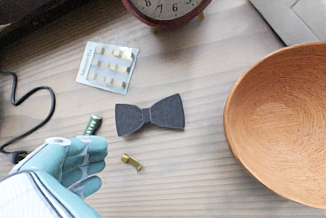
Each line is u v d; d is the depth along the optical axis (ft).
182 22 0.508
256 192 0.433
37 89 0.747
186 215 0.485
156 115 0.507
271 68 0.356
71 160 0.324
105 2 0.682
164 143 0.531
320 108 0.366
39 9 0.595
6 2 0.536
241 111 0.421
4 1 0.531
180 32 0.556
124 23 0.637
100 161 0.436
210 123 0.491
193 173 0.491
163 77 0.558
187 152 0.504
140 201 0.536
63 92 0.704
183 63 0.540
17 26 0.694
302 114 0.392
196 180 0.486
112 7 0.666
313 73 0.344
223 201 0.457
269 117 0.419
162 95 0.552
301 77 0.363
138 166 0.547
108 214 0.569
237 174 0.453
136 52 0.598
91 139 0.334
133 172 0.556
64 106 0.693
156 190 0.523
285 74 0.370
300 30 0.376
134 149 0.564
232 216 0.445
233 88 0.319
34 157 0.189
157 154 0.535
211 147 0.483
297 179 0.329
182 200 0.493
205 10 0.535
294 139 0.394
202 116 0.501
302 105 0.390
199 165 0.488
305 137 0.382
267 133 0.417
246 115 0.429
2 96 0.842
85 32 0.700
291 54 0.315
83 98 0.664
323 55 0.304
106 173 0.590
